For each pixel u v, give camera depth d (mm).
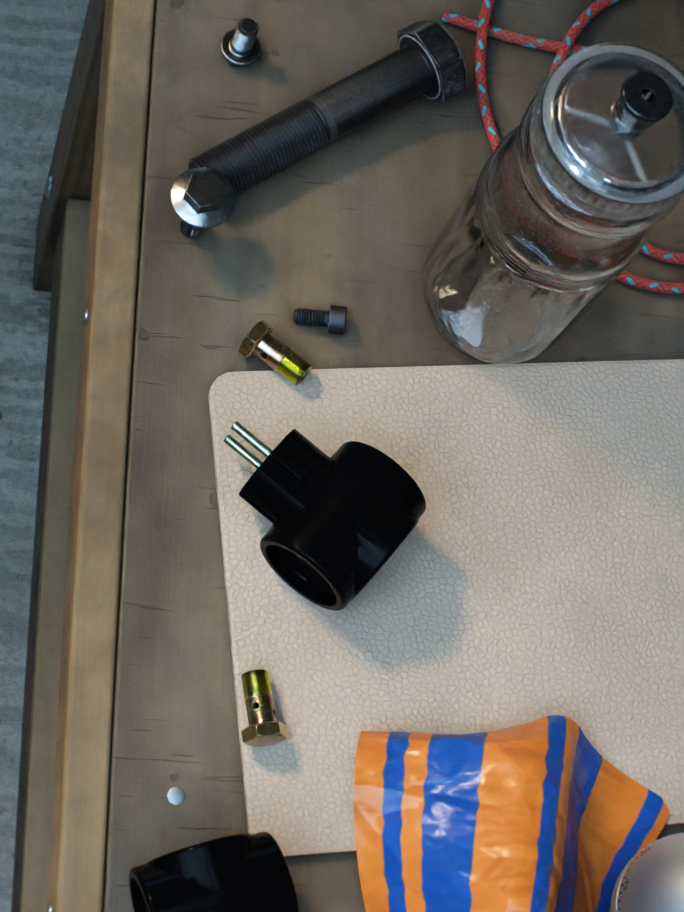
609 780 993
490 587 1013
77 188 1764
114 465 1000
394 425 1027
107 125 1048
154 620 983
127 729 966
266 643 985
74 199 1782
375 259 1054
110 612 980
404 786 950
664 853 935
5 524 1908
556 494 1033
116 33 1063
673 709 1014
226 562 992
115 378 1012
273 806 965
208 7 1076
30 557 1904
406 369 1036
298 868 963
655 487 1044
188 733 971
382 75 1052
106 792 957
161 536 995
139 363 1016
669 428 1054
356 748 979
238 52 1061
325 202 1058
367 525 960
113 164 1042
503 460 1033
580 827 974
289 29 1081
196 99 1060
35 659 1673
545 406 1045
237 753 973
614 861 985
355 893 965
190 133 1055
